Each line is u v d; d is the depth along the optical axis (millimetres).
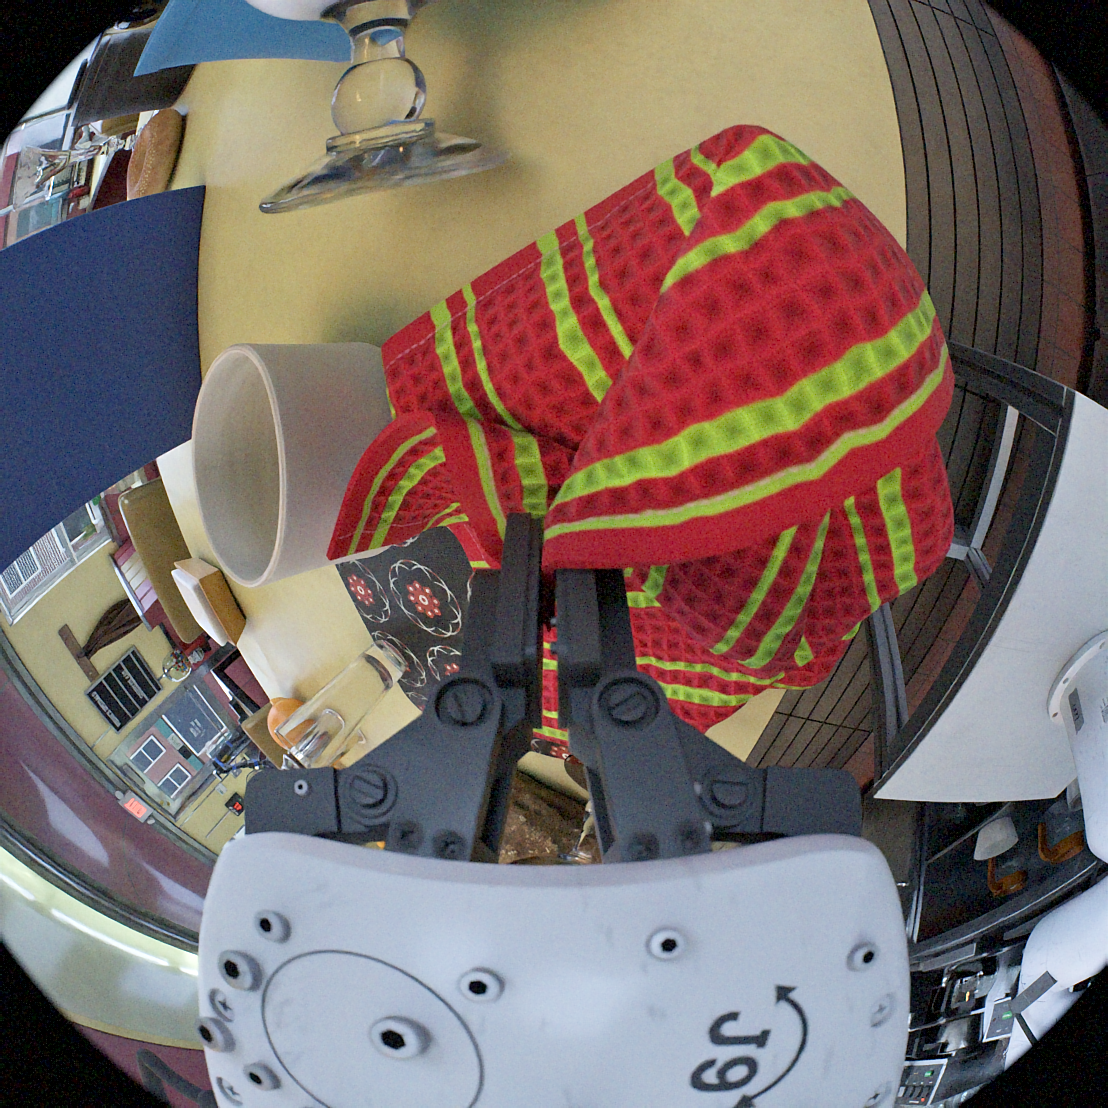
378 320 150
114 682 1703
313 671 394
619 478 84
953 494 786
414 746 58
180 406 227
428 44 73
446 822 50
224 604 404
